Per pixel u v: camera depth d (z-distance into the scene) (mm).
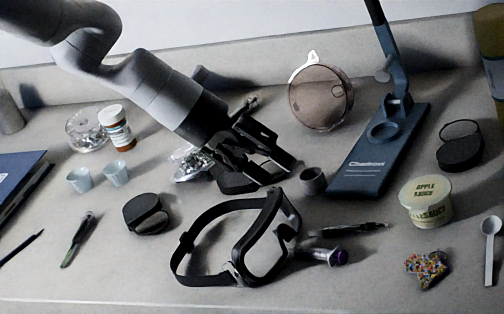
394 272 1376
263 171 1482
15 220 1859
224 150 1430
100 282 1597
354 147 1642
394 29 1773
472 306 1271
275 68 1929
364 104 1778
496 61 1481
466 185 1483
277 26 1894
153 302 1506
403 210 1484
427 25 1743
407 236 1431
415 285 1339
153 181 1806
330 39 1839
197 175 1716
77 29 1310
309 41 1860
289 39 1875
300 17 1861
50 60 2182
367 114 1746
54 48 1355
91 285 1599
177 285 1521
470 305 1273
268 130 1374
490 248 1337
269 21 1894
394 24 1769
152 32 2022
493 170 1491
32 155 1975
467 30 1718
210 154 1470
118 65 1377
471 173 1503
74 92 2183
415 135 1640
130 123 2031
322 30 1848
